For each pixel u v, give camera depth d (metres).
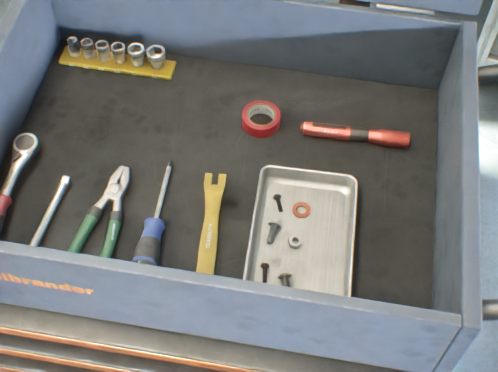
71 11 1.074
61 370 0.994
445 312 0.727
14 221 0.931
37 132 1.016
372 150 1.008
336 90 1.072
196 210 0.946
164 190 0.947
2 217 0.914
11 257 0.764
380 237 0.927
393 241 0.924
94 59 1.090
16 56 0.976
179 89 1.068
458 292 0.754
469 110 0.882
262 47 1.068
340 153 1.004
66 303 0.843
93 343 0.856
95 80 1.075
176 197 0.957
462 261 0.762
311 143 1.014
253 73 1.089
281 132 1.024
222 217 0.940
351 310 0.731
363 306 0.729
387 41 1.017
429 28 0.985
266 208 0.935
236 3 1.007
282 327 0.795
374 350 0.804
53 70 1.085
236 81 1.079
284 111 1.047
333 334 0.787
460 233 0.786
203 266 0.891
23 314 0.873
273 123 1.009
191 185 0.969
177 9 1.035
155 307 0.808
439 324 0.723
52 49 1.099
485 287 1.779
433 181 0.980
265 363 0.843
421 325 0.732
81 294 0.814
